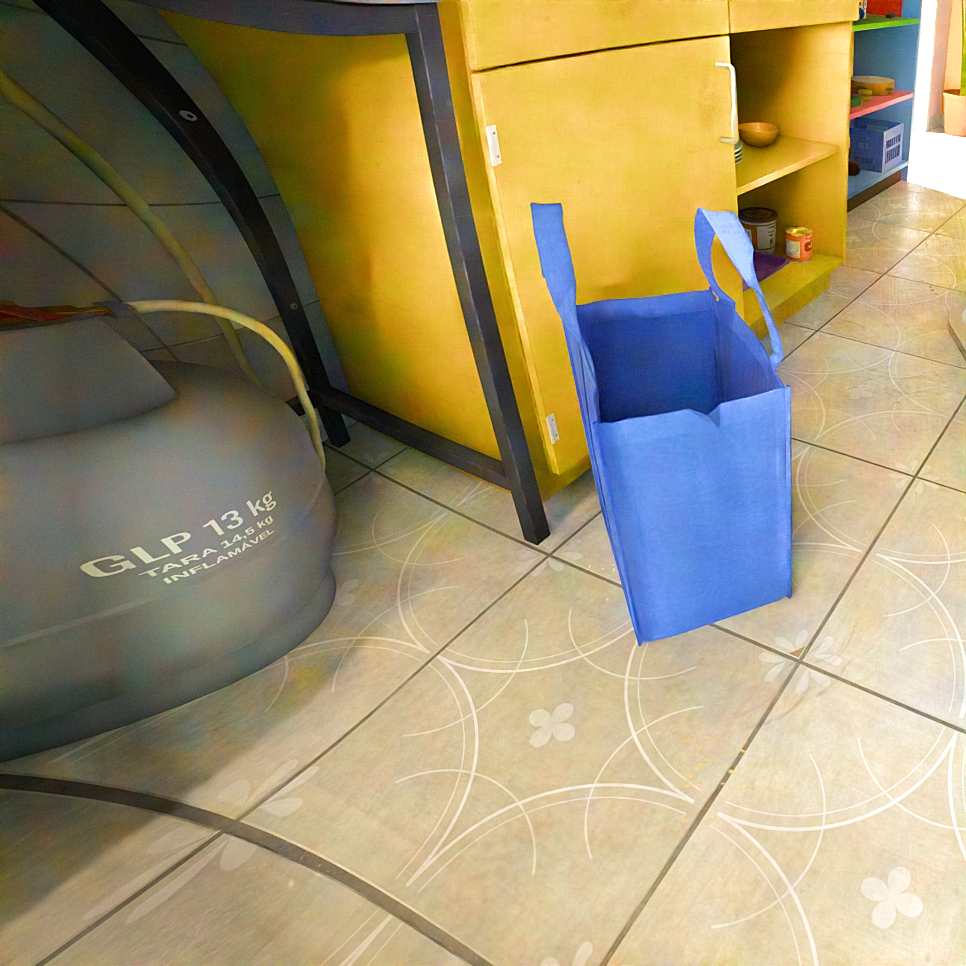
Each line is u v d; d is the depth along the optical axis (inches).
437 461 51.01
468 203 33.95
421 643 37.60
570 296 31.30
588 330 41.44
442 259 39.70
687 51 46.11
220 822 29.99
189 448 29.89
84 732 33.23
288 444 33.73
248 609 32.26
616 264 45.14
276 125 40.53
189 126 39.43
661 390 45.53
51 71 38.30
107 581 28.77
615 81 41.00
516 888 27.63
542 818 30.32
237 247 43.47
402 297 43.16
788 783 32.95
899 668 38.74
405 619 38.85
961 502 50.93
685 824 30.89
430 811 29.90
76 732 33.13
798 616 41.35
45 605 28.38
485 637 38.50
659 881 28.66
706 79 48.69
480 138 34.36
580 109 39.15
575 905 27.33
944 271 89.55
